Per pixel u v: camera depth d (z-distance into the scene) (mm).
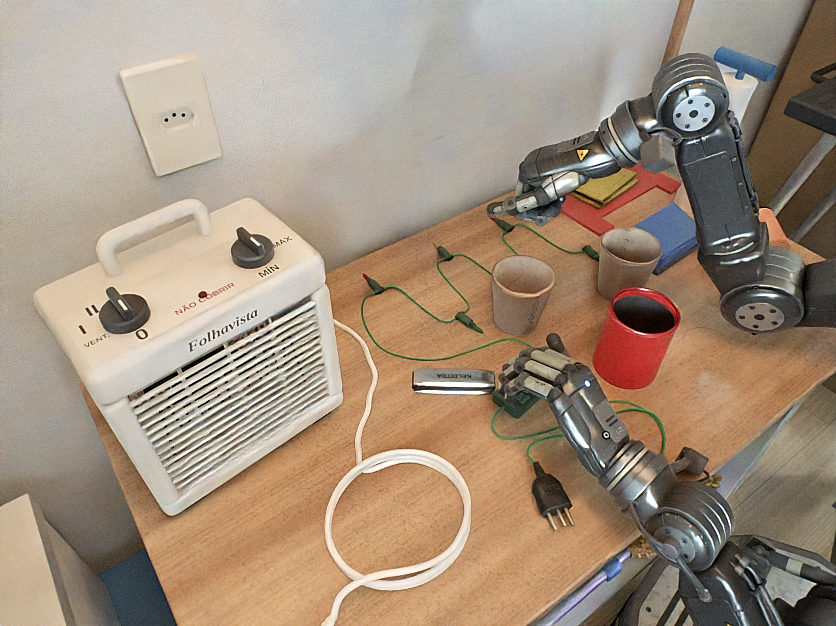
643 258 862
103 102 623
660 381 770
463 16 822
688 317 848
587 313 854
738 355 800
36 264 681
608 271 834
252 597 588
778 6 1274
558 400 603
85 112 619
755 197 681
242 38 667
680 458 671
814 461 1506
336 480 675
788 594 1044
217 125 709
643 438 712
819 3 1302
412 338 821
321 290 593
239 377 582
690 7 1020
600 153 651
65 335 496
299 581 599
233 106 707
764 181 1565
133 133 659
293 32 697
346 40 742
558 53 971
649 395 755
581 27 967
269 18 672
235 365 566
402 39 787
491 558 614
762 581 564
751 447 1119
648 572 1076
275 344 594
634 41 1065
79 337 492
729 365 788
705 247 718
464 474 680
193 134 689
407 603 584
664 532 565
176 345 504
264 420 649
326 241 917
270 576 602
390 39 777
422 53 818
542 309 802
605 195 1007
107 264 532
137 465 555
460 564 610
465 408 742
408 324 839
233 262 556
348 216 914
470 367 786
